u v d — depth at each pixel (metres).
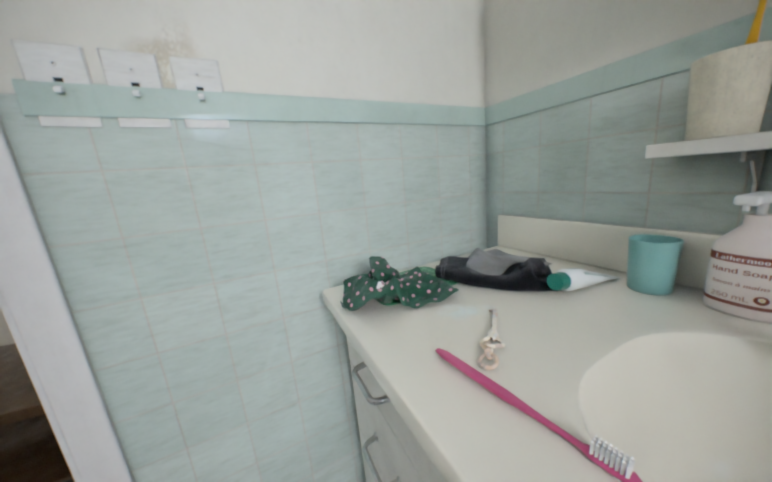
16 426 1.138
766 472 0.297
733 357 0.324
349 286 0.496
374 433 0.534
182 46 0.458
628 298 0.433
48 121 0.399
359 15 0.582
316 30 0.548
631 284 0.459
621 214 0.533
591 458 0.198
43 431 1.102
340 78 0.583
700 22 0.407
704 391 0.328
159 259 0.485
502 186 0.769
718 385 0.325
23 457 0.993
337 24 0.564
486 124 0.777
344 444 0.727
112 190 0.443
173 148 0.470
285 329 0.607
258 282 0.566
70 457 0.472
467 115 0.746
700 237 0.432
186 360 0.528
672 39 0.435
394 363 0.325
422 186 0.717
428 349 0.346
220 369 0.558
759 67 0.321
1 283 0.397
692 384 0.332
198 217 0.502
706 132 0.358
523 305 0.438
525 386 0.275
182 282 0.505
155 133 0.456
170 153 0.469
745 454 0.307
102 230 0.444
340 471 0.734
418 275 0.541
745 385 0.316
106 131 0.429
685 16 0.419
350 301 0.472
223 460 0.588
